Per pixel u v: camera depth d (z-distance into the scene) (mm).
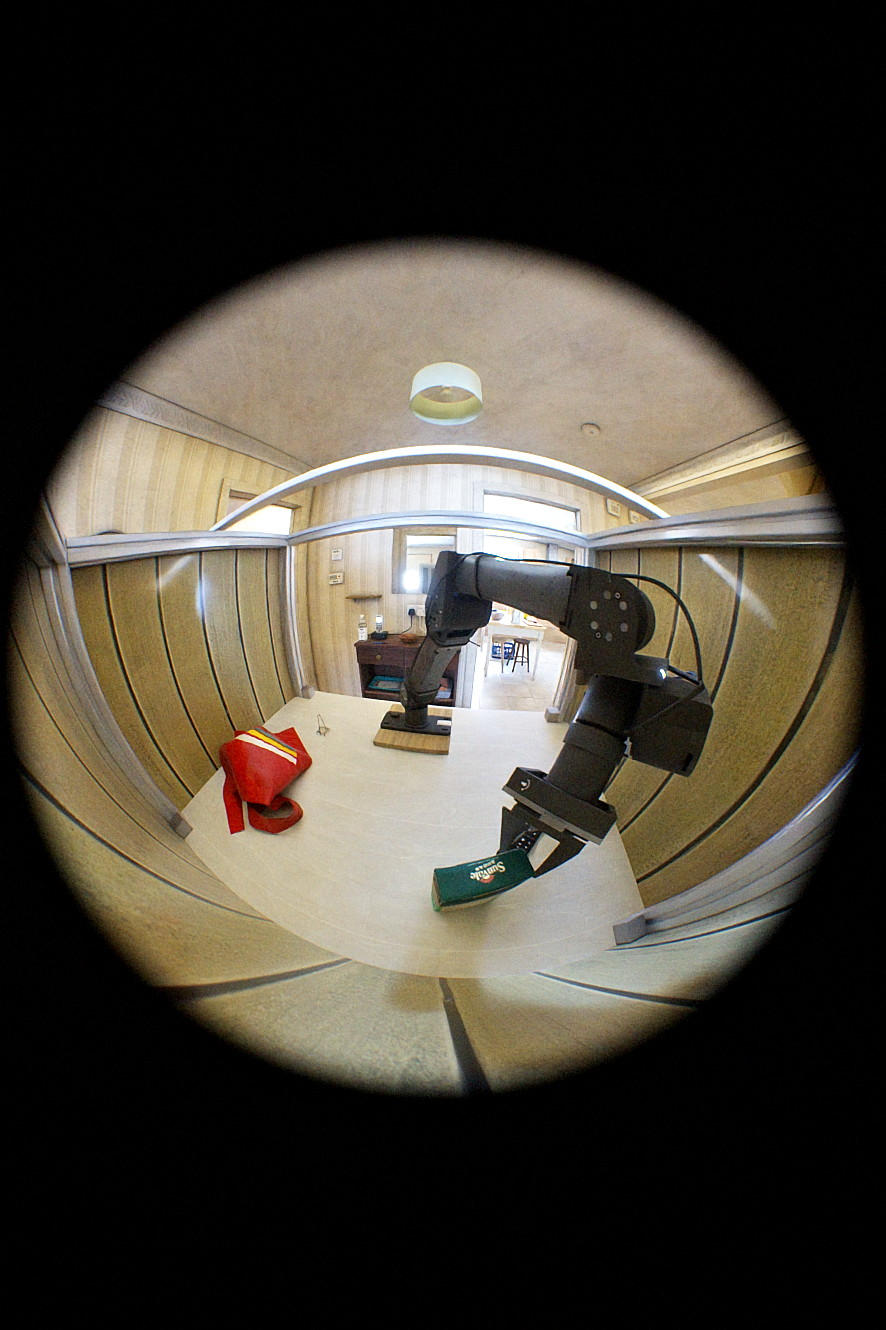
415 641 1660
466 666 1877
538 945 92
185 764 220
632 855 172
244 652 465
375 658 1615
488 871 134
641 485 751
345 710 682
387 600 1768
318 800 357
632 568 310
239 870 139
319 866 219
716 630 114
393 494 1418
